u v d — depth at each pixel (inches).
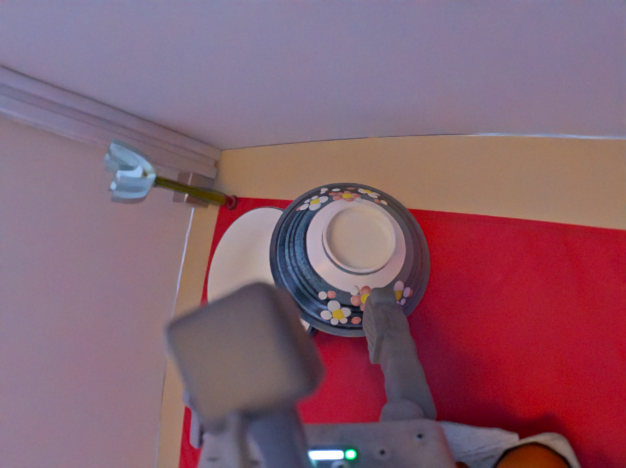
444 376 8.89
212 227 16.98
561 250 7.48
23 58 8.74
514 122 8.06
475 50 5.74
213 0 5.78
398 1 5.02
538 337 7.49
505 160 8.82
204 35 7.12
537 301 7.69
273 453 2.75
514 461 5.75
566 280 7.28
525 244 8.14
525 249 8.12
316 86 8.92
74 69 9.41
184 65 8.76
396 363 6.30
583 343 6.70
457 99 7.84
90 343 14.63
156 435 17.60
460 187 9.59
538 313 7.61
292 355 2.28
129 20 6.59
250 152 16.07
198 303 16.73
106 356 15.29
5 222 11.32
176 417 16.70
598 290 6.70
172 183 13.55
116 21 6.63
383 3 5.17
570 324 7.01
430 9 5.00
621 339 6.15
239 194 16.03
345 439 4.16
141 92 11.09
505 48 5.36
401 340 6.92
